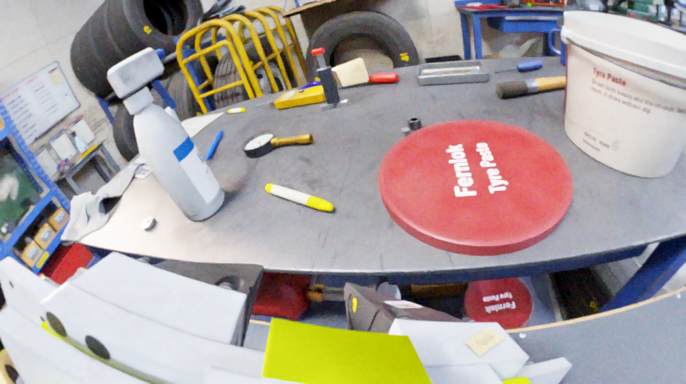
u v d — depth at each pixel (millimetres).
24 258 1049
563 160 239
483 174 262
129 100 245
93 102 2149
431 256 222
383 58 2405
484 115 379
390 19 1901
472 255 210
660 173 181
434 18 2053
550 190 218
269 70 1872
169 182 302
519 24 1510
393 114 450
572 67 233
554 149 256
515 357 61
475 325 77
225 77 1813
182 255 304
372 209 286
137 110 254
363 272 230
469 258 209
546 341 187
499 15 1511
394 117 440
